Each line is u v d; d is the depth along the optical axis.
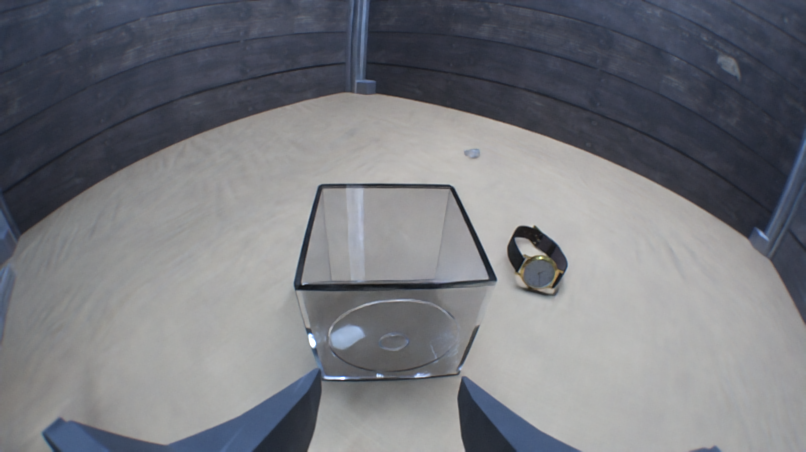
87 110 0.254
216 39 0.422
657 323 0.181
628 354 0.161
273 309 0.185
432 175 0.363
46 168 0.207
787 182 0.204
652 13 0.302
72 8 0.132
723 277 0.225
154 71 0.345
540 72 0.515
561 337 0.179
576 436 0.118
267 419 0.056
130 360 0.124
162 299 0.173
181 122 0.445
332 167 0.366
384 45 0.688
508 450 0.053
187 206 0.277
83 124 0.256
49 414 0.055
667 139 0.405
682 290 0.212
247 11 0.441
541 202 0.331
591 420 0.125
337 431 0.125
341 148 0.419
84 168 0.286
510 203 0.322
